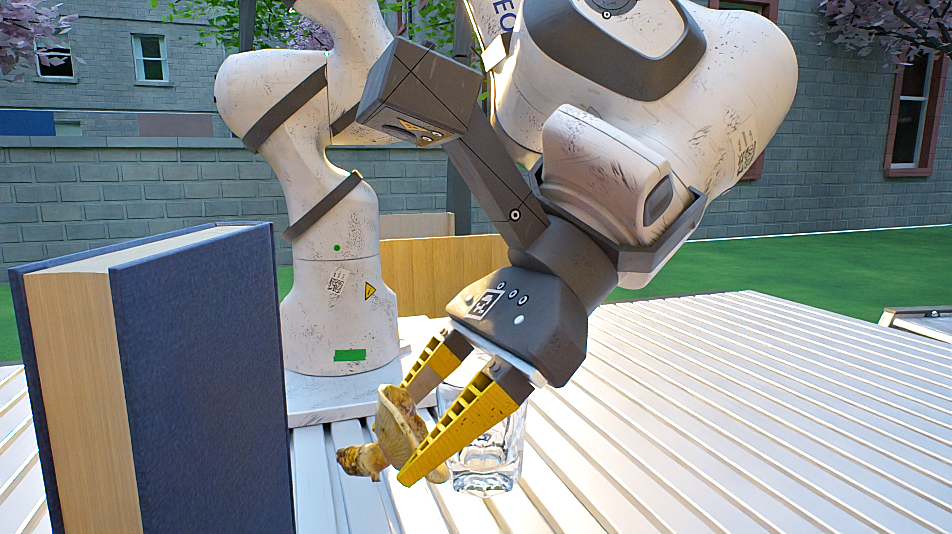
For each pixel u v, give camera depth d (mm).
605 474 485
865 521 416
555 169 291
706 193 311
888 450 511
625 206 265
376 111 264
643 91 302
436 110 253
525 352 254
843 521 411
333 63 612
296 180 626
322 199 625
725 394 646
